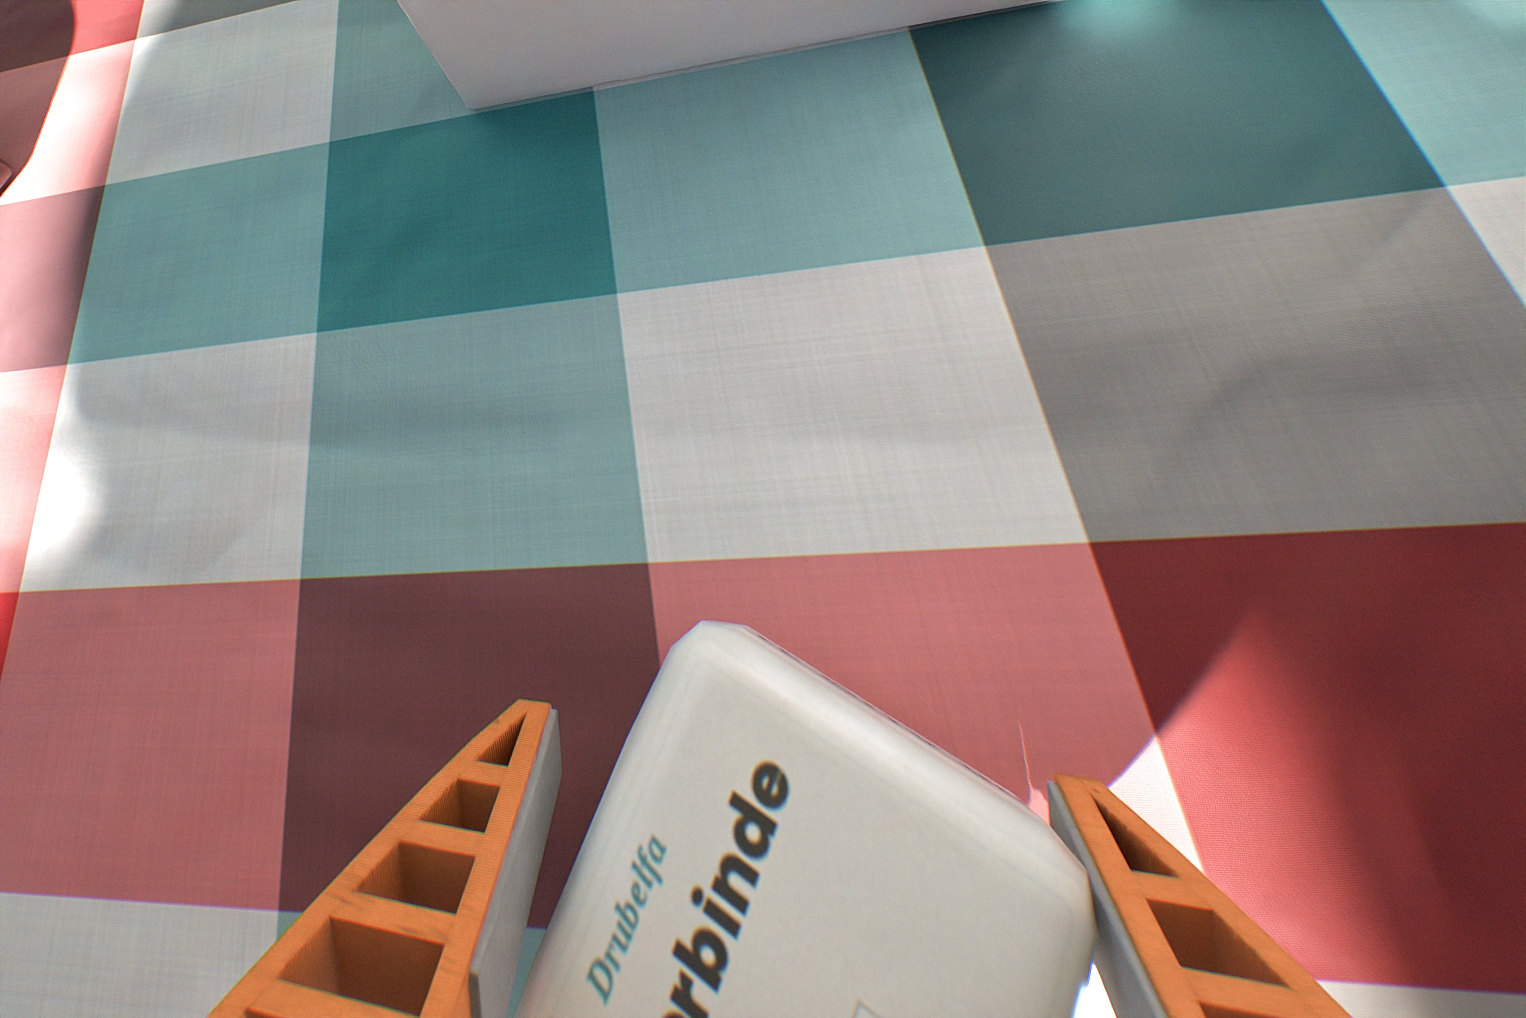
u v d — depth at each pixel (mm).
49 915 141
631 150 173
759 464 139
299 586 153
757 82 172
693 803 98
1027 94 154
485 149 185
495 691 136
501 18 161
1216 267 132
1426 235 126
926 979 86
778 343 147
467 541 148
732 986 90
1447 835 99
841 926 89
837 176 158
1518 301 119
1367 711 105
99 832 144
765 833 95
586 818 125
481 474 152
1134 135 145
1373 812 101
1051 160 147
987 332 138
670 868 96
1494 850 97
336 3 220
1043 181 146
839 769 95
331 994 83
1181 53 149
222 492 166
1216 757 107
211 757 144
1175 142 142
